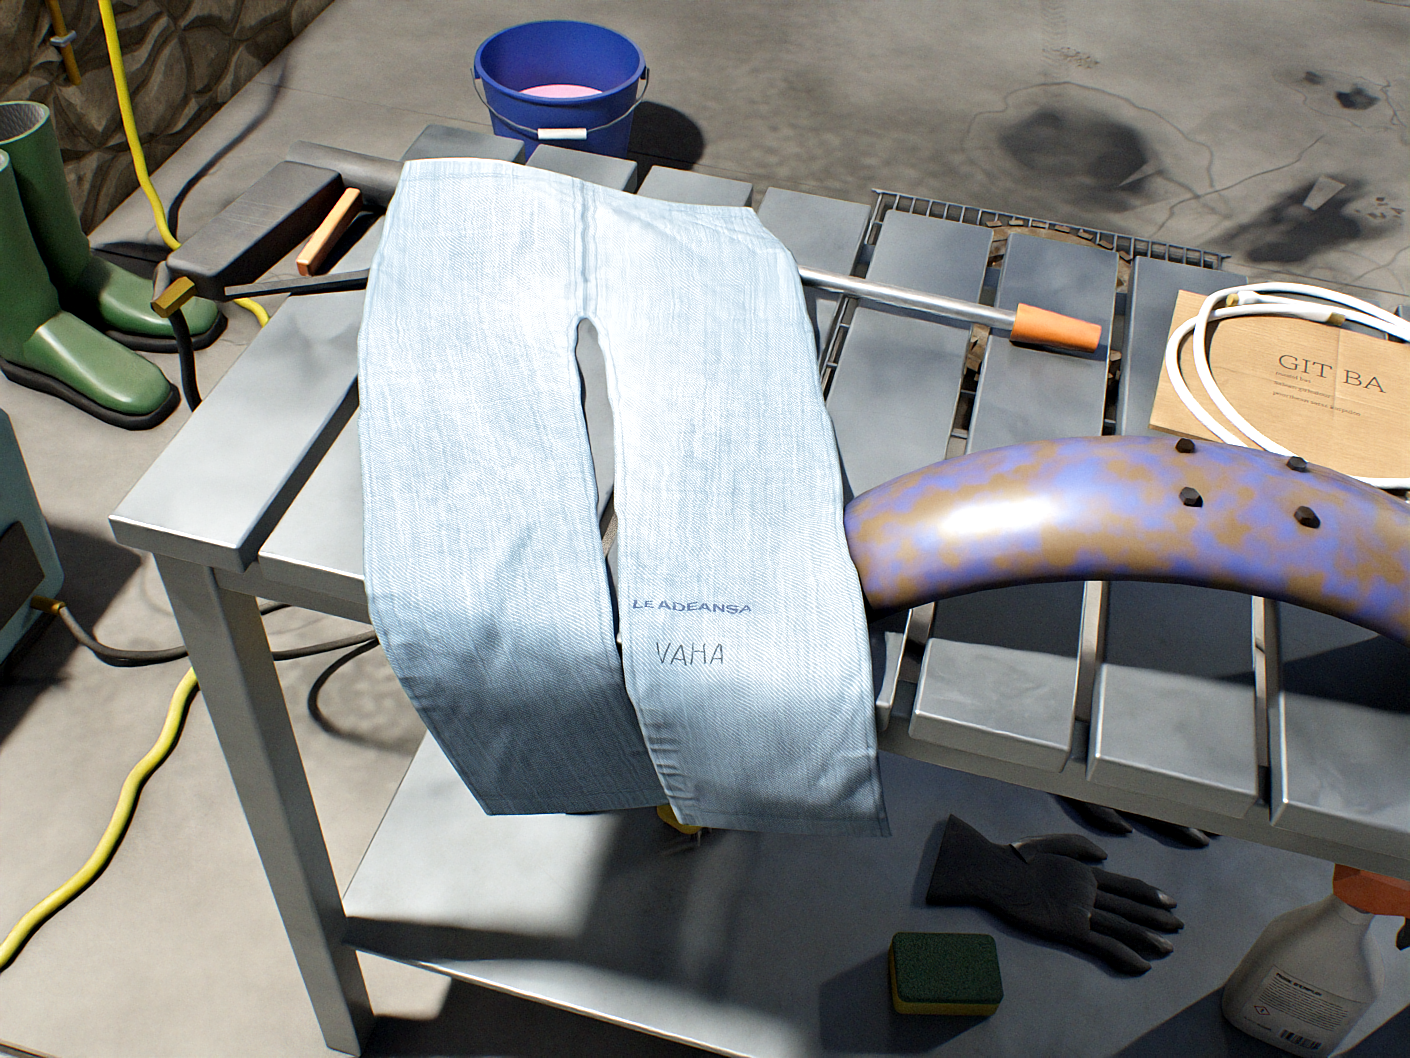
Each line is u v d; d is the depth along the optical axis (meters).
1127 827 1.377
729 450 0.900
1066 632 0.808
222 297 0.998
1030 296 1.040
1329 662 0.801
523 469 0.878
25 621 1.693
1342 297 1.047
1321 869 1.359
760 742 0.790
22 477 1.616
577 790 0.882
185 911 1.498
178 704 1.665
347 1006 1.316
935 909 1.309
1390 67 3.025
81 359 2.008
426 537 0.830
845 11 3.091
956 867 1.331
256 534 0.844
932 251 1.075
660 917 1.290
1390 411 0.958
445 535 0.832
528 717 0.834
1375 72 3.005
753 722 0.782
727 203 1.109
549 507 0.855
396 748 1.657
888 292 1.001
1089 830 1.378
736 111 2.758
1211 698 0.778
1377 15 3.205
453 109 2.712
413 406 0.916
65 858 1.536
